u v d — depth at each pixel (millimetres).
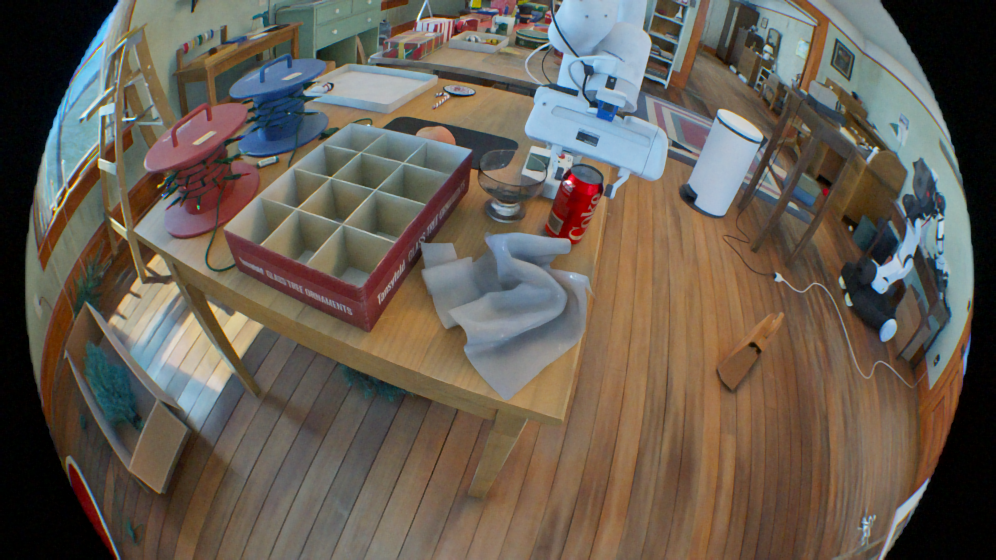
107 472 583
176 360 1046
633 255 1746
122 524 456
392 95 924
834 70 2789
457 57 1160
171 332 1112
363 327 457
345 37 2325
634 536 930
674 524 955
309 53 2092
